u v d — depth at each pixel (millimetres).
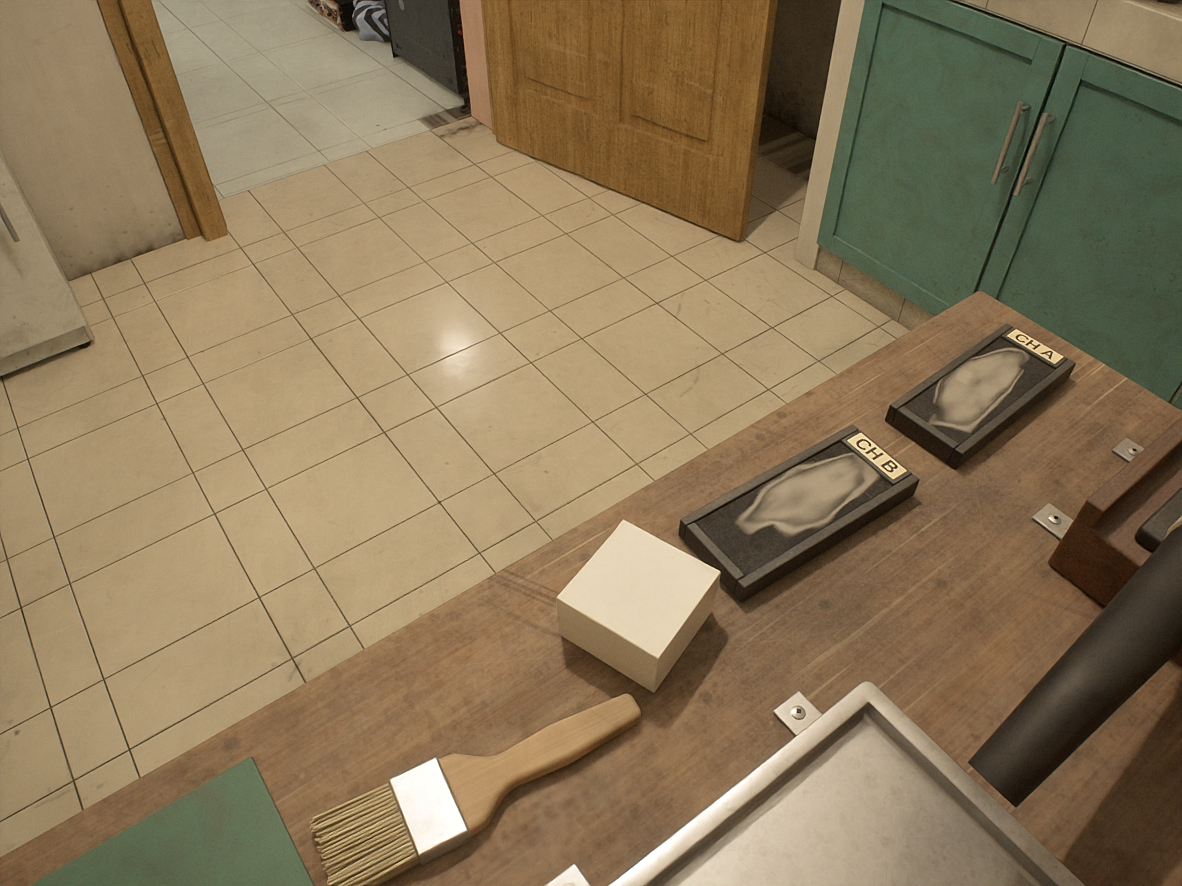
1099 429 754
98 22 2028
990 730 558
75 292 2315
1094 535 603
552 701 576
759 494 679
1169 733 553
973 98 1726
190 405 1994
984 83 1691
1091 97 1528
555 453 1881
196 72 3354
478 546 1705
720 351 2119
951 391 760
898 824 512
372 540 1716
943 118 1804
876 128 1960
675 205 2520
